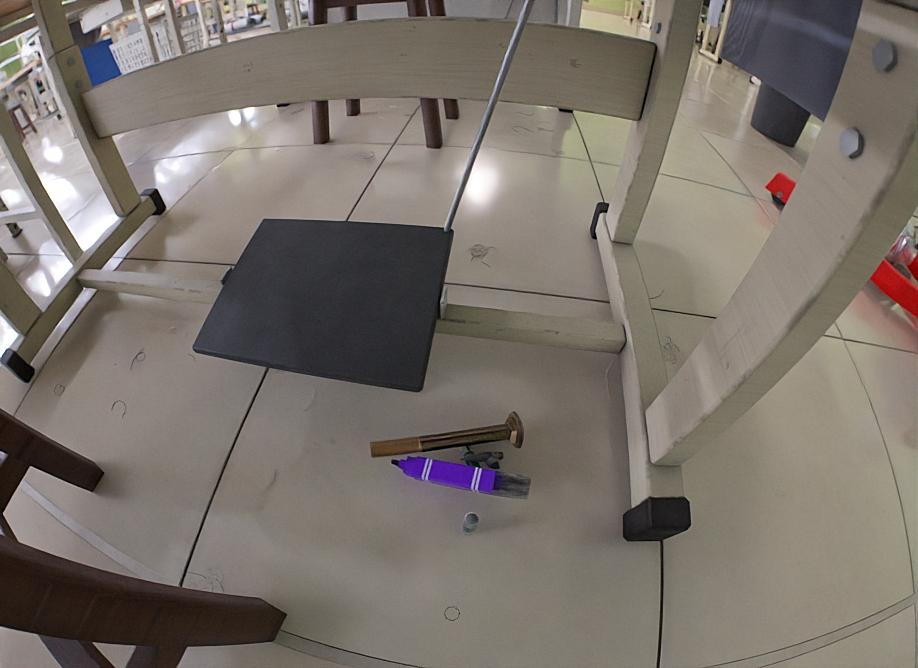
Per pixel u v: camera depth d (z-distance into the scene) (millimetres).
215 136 1104
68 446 395
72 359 500
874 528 261
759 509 328
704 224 696
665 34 312
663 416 317
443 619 296
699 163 905
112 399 452
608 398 446
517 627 287
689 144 998
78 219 839
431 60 415
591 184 784
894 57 60
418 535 353
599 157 880
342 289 466
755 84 2218
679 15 287
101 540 318
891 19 53
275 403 455
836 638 191
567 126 1019
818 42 146
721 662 225
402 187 777
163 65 434
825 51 142
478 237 657
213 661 251
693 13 279
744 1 224
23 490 337
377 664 267
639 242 648
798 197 154
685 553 314
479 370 481
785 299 169
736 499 342
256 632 250
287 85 461
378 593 314
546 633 281
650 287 571
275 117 1164
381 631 289
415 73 431
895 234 100
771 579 270
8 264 735
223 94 476
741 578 281
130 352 509
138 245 704
